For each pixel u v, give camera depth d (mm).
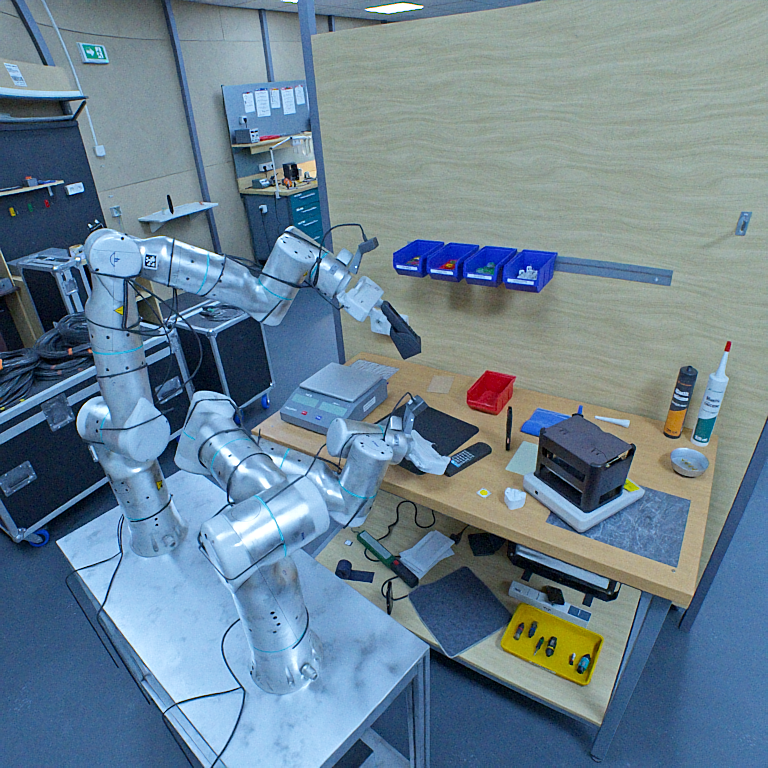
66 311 3460
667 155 1241
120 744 1702
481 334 1794
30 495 2401
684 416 1441
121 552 1348
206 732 953
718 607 1974
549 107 1341
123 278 1009
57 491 2519
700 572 1747
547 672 1610
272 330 4675
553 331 1643
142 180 4993
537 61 1301
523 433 1559
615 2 1164
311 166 6772
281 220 5841
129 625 1171
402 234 1782
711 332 1379
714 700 1686
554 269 1546
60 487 2528
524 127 1403
